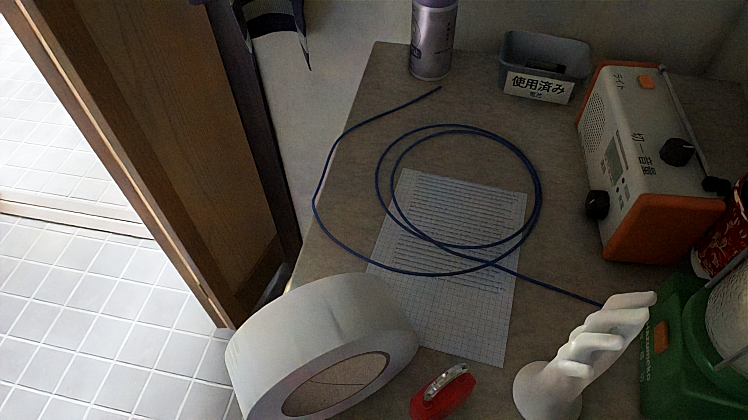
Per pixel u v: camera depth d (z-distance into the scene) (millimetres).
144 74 710
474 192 460
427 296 392
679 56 650
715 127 513
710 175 348
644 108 407
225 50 784
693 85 558
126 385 1187
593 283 398
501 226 434
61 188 1599
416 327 376
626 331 273
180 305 1323
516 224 435
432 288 397
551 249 420
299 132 927
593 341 234
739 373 271
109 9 619
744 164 479
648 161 368
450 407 313
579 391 273
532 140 504
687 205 342
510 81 525
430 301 389
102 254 1432
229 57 794
